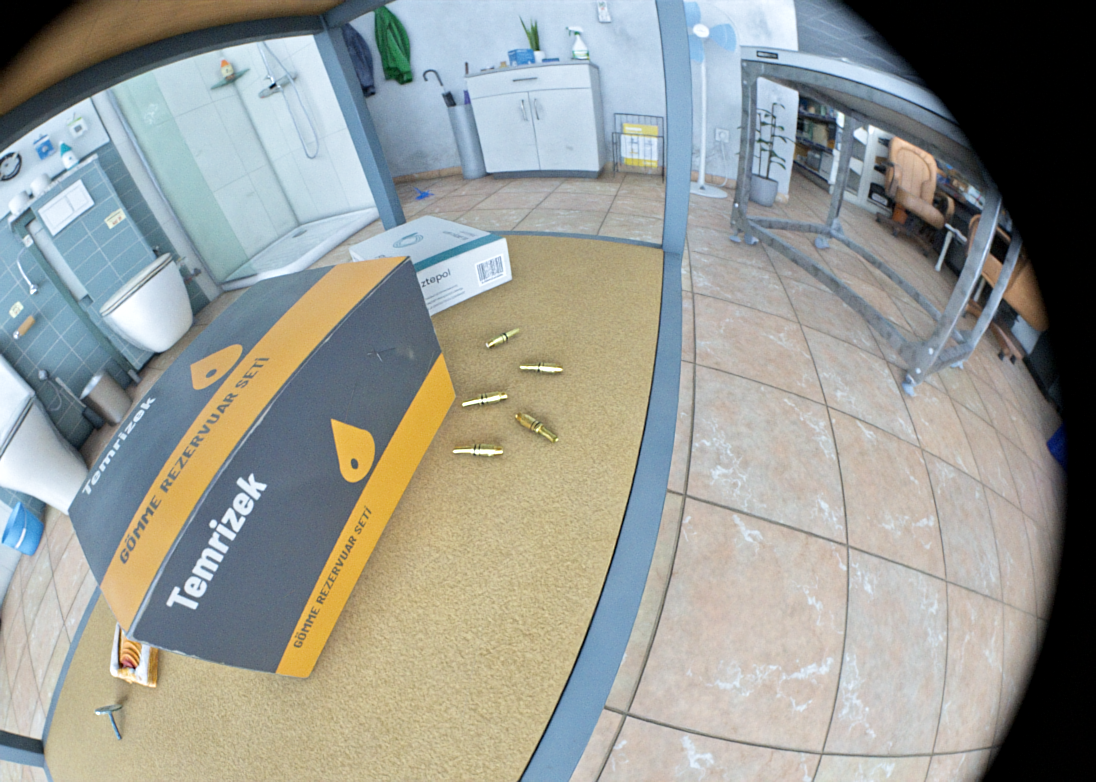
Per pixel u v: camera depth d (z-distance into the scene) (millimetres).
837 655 282
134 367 1315
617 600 226
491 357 393
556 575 246
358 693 225
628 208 1206
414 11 1019
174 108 878
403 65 1369
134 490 163
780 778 224
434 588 261
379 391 251
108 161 767
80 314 961
